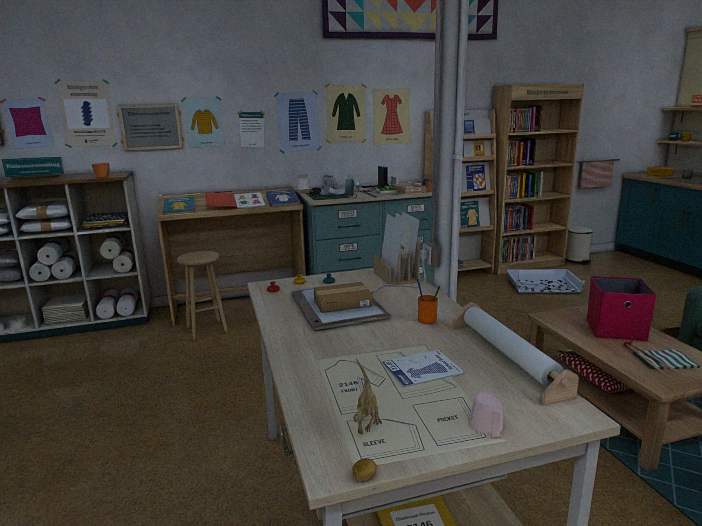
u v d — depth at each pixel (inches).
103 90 156.41
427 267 178.74
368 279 97.43
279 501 89.75
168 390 126.22
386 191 171.06
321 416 54.79
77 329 160.24
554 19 192.52
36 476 97.50
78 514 88.02
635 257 221.85
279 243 185.29
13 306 165.73
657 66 211.73
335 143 181.96
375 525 70.02
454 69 80.83
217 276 183.44
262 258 185.06
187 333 158.10
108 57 154.34
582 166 213.50
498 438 50.45
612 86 208.24
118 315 163.44
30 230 148.16
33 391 127.37
